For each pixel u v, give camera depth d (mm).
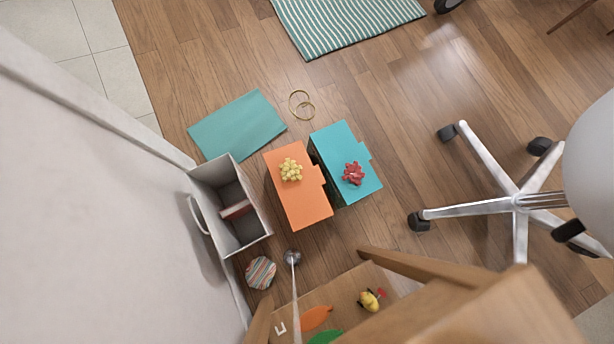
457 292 313
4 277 202
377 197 882
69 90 357
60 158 303
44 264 234
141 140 508
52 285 233
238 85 945
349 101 973
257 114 898
